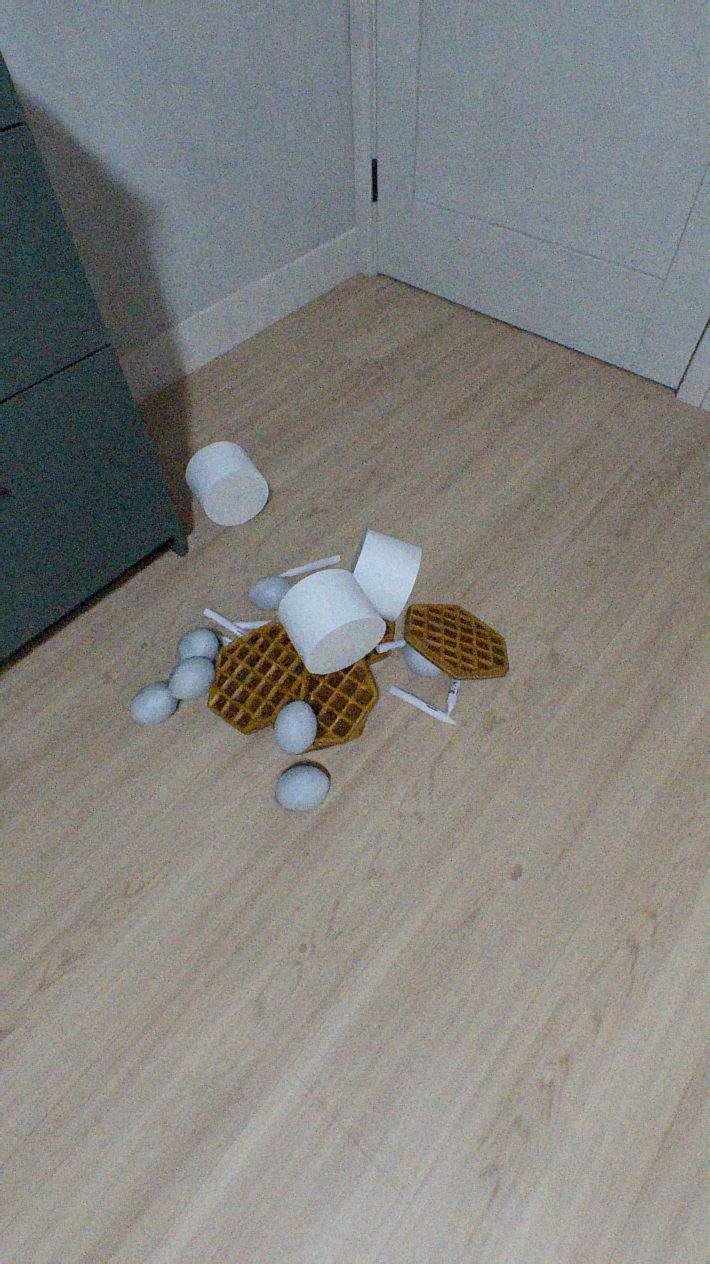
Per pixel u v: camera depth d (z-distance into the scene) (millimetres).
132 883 843
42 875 852
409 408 1429
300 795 849
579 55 1154
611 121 1186
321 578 874
